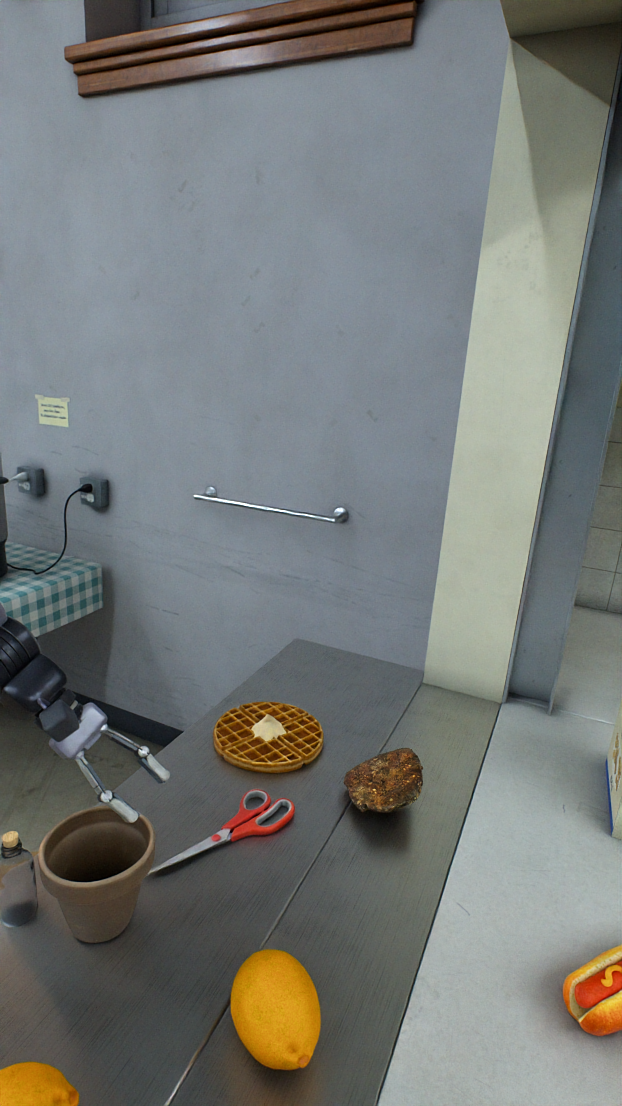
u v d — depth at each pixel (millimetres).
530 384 977
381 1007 578
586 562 1609
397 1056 538
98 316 2092
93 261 2045
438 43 1462
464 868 748
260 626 2127
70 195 2018
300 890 702
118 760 2378
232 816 811
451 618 1135
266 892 697
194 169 1808
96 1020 552
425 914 681
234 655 2210
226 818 806
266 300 1815
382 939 648
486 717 1083
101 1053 526
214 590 2175
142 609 2349
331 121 1610
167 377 2034
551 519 1061
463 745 997
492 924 674
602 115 850
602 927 678
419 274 1612
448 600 1128
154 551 2249
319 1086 512
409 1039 552
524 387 982
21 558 2303
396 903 693
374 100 1553
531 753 986
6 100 2032
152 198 1892
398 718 1064
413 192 1568
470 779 914
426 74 1489
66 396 2245
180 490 2128
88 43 1800
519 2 790
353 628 1970
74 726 541
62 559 2320
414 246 1600
